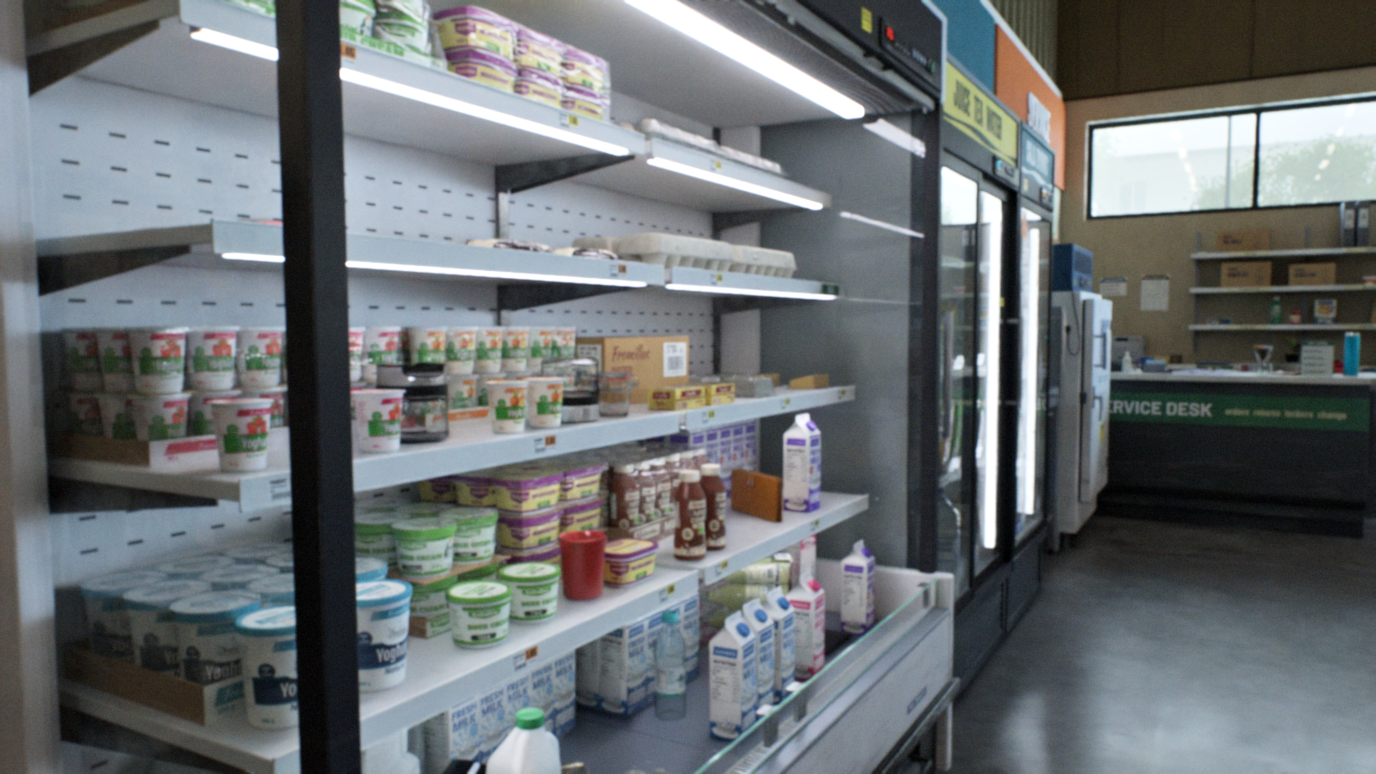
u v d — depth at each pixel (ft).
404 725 3.770
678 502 6.058
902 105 7.917
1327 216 24.810
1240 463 18.694
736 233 8.990
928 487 8.220
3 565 3.651
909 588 8.360
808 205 8.209
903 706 7.121
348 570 2.817
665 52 6.511
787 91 7.595
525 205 6.677
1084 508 17.928
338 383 2.765
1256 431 18.525
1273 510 18.465
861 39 6.297
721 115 8.442
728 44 6.106
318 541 2.732
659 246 6.013
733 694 5.971
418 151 5.804
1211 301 26.247
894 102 7.803
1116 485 19.773
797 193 7.758
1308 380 17.967
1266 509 18.522
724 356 9.134
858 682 6.477
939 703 7.759
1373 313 23.923
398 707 3.740
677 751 5.861
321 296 2.704
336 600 2.783
